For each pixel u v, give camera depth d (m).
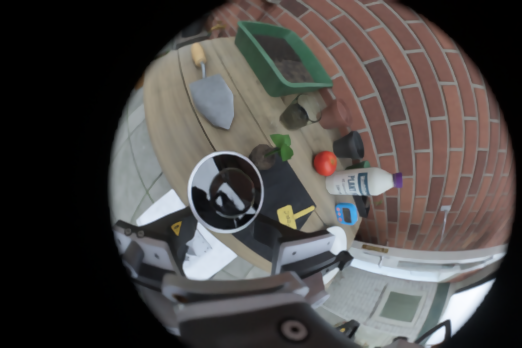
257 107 0.191
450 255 0.197
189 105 0.089
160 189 0.350
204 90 0.094
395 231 0.612
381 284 1.361
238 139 0.172
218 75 0.103
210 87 0.101
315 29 0.136
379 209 0.580
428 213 0.386
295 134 0.266
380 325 0.700
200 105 0.097
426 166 0.292
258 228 0.092
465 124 0.096
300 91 0.247
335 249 0.377
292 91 0.218
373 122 0.327
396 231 0.610
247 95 0.170
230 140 0.161
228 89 0.125
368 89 0.255
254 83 0.175
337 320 2.413
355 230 0.513
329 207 0.359
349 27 0.099
